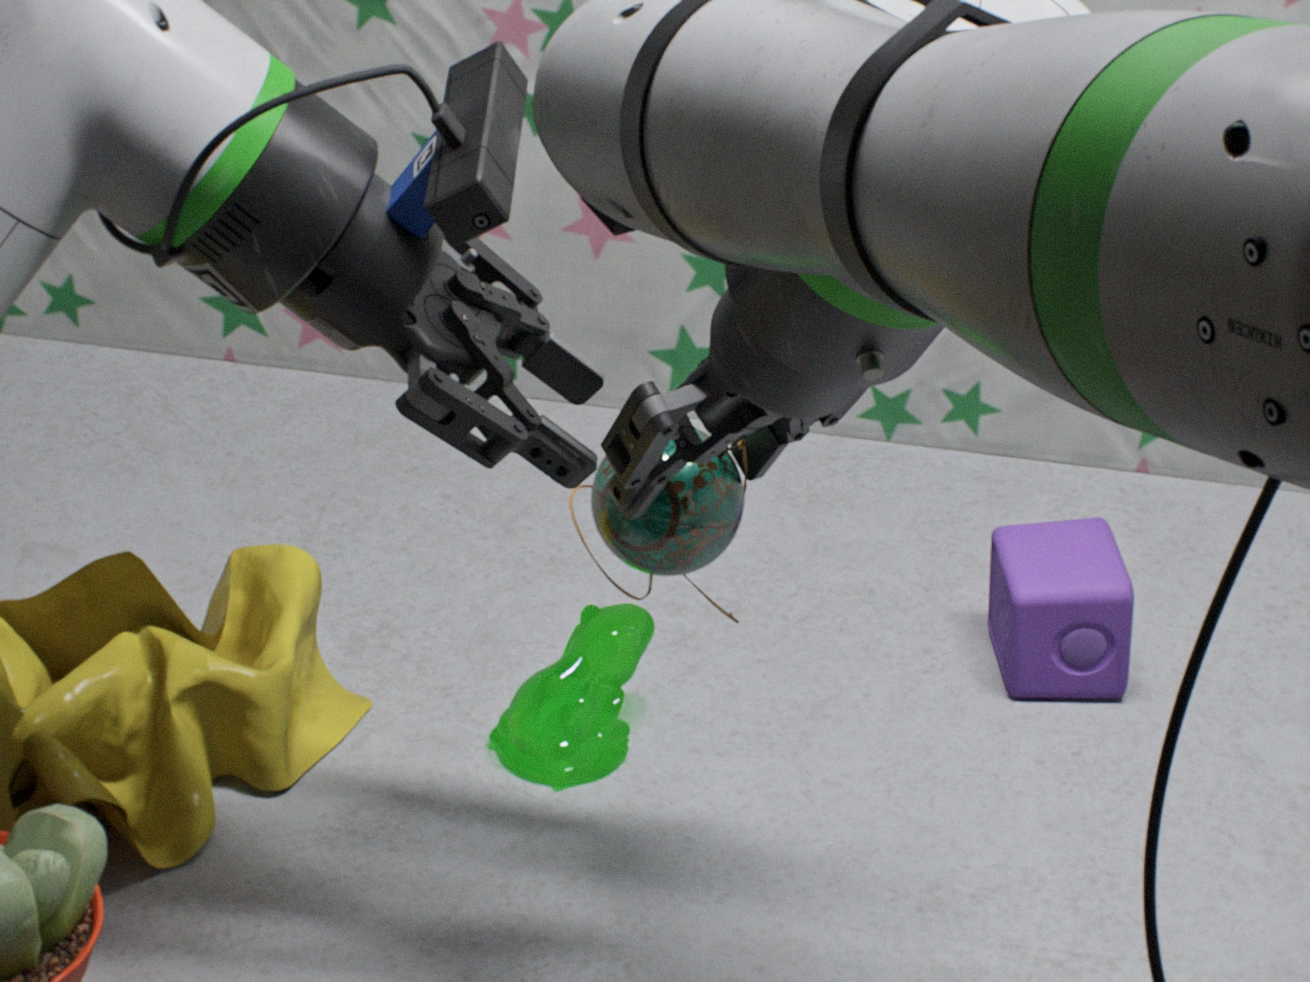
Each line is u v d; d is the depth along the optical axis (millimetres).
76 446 1930
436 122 1315
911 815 1613
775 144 1000
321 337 2009
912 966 1505
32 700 1606
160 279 2012
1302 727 1691
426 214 1359
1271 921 1542
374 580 1802
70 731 1586
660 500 1431
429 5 1868
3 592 1781
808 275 1244
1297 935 1533
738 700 1702
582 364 1460
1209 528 1874
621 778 1636
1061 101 841
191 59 1300
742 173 1019
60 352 2039
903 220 912
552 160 1153
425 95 1311
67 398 1984
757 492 1900
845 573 1820
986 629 1770
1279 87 775
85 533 1840
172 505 1871
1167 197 785
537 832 1593
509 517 1867
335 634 1751
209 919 1525
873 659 1741
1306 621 1785
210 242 1328
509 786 1627
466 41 1876
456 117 1347
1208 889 1564
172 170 1304
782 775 1641
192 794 1568
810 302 1255
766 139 1004
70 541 1832
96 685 1592
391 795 1618
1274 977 1504
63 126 1286
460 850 1578
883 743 1669
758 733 1675
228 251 1330
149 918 1525
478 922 1528
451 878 1558
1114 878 1570
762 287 1272
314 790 1620
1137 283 795
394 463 1921
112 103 1287
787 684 1717
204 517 1859
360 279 1354
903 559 1835
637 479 1376
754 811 1613
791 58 1009
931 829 1603
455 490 1894
